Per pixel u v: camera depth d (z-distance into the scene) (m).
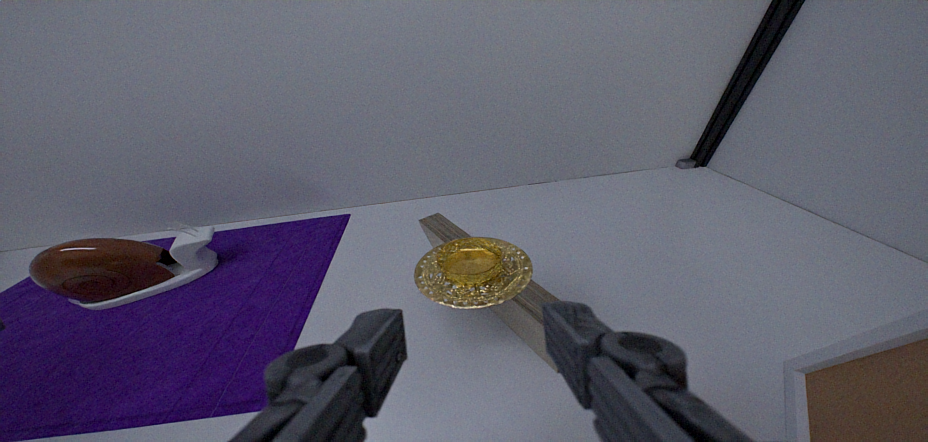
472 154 0.434
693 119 0.418
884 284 0.248
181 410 0.225
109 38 0.288
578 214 0.396
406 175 0.455
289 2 0.278
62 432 0.221
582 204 0.417
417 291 0.307
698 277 0.279
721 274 0.278
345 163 0.427
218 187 0.442
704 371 0.206
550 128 0.410
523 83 0.357
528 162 0.455
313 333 0.276
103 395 0.244
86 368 0.270
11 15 0.268
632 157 0.465
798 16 0.307
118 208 0.458
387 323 0.079
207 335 0.287
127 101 0.335
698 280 0.276
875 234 0.292
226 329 0.291
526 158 0.448
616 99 0.384
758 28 0.328
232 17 0.283
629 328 0.241
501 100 0.372
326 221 0.461
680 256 0.305
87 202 0.444
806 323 0.227
